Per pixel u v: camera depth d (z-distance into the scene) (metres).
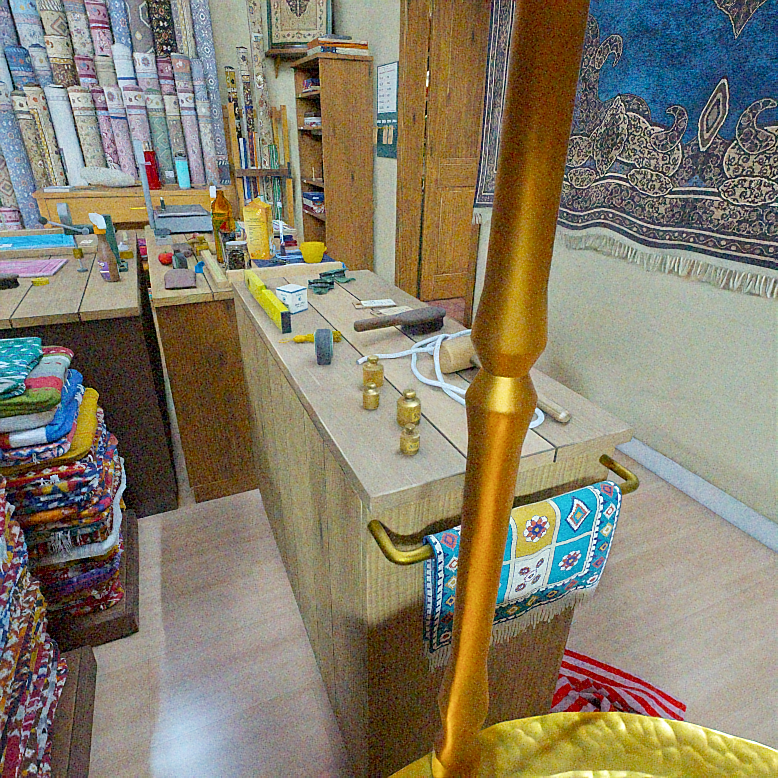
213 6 4.381
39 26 3.669
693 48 1.719
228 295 1.659
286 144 4.615
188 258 2.069
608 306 2.258
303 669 1.358
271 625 1.477
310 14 4.329
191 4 3.995
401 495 0.678
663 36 1.784
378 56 3.872
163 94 3.801
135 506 1.851
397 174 3.871
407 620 0.817
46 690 1.122
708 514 1.938
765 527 1.782
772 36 1.492
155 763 1.157
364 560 0.733
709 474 1.954
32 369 1.278
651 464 2.174
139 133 3.805
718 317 1.819
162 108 3.846
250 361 1.510
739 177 1.631
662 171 1.889
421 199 4.118
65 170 3.787
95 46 3.827
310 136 4.566
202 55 4.126
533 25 0.176
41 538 1.242
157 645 1.418
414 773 0.395
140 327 1.605
